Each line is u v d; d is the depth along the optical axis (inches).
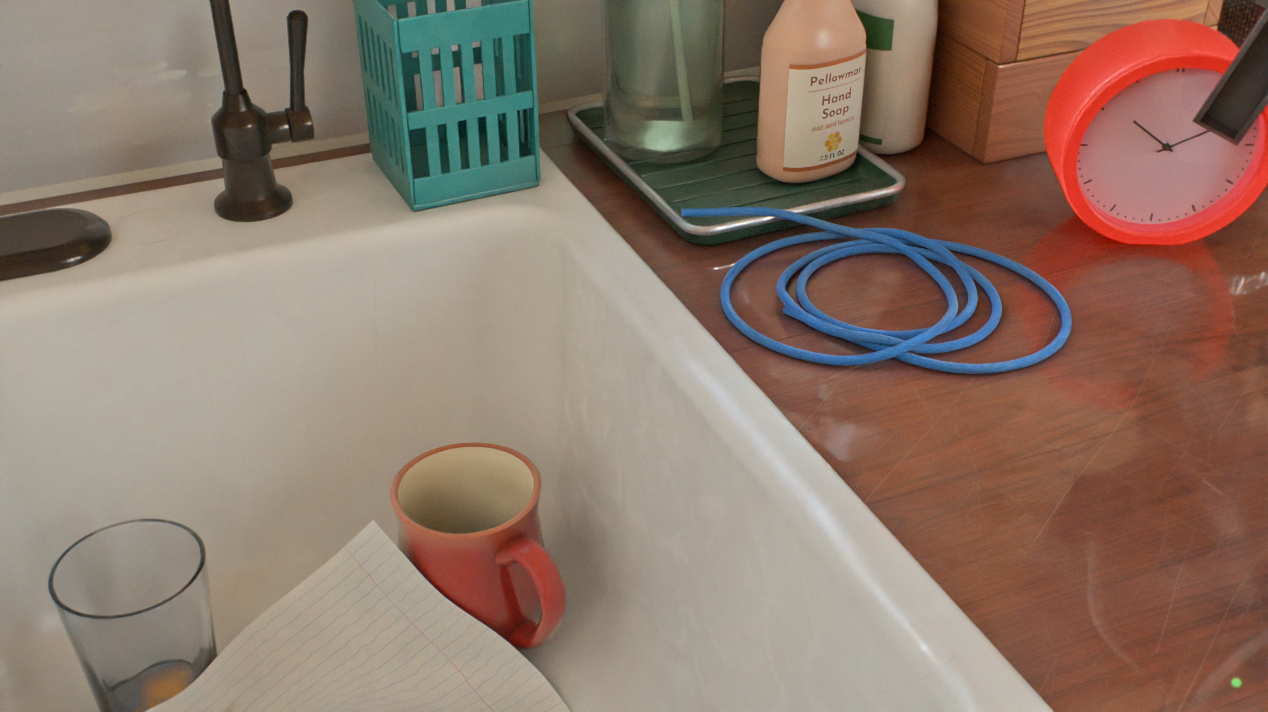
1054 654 19.68
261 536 31.42
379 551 28.63
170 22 30.98
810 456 22.87
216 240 29.10
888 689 20.16
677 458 25.91
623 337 27.42
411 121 29.01
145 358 28.58
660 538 27.33
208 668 27.62
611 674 29.25
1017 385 25.29
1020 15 31.20
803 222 29.60
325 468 31.42
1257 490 22.75
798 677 22.76
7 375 27.60
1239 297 27.87
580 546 31.48
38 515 29.16
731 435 23.74
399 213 30.12
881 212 30.98
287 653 29.09
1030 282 28.39
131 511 29.97
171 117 32.04
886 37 31.73
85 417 28.63
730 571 24.54
